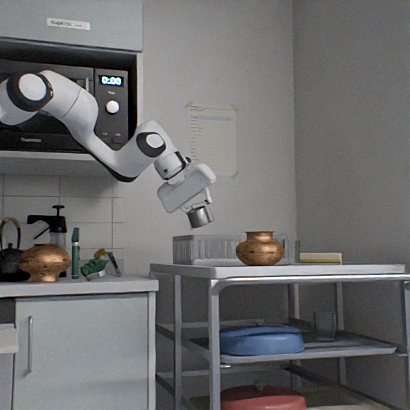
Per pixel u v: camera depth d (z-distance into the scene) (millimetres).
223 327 2424
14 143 1842
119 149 1939
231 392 1755
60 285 1643
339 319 2051
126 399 1700
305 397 1924
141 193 2364
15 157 1826
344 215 2186
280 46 2603
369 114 2042
